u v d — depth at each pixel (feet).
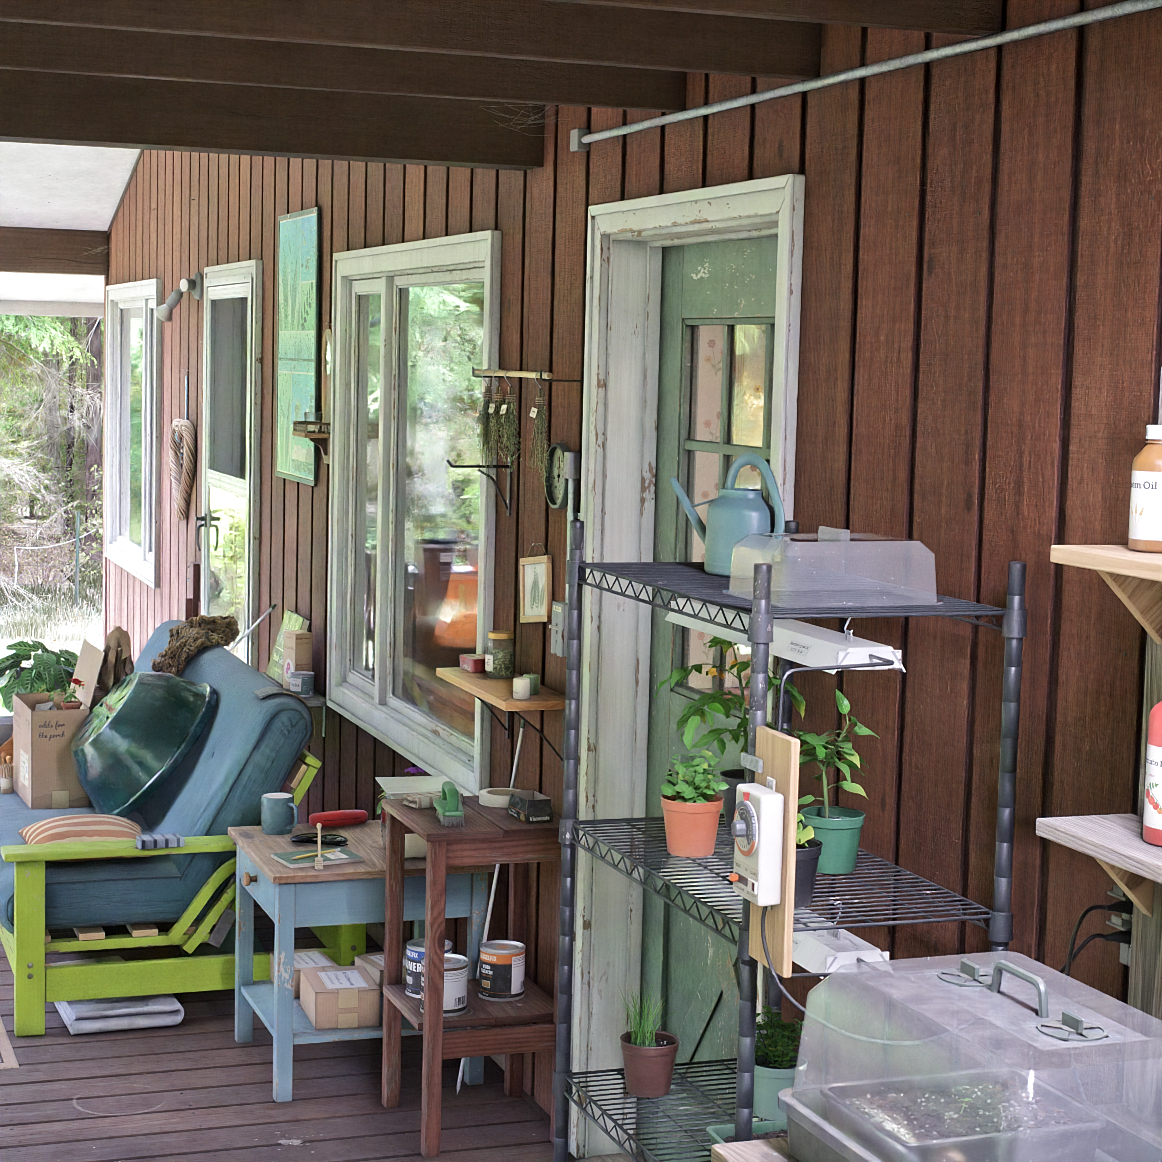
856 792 11.275
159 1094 17.704
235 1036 19.107
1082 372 10.142
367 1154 16.496
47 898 19.171
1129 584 8.931
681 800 11.636
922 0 10.618
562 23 12.105
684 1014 15.801
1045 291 10.423
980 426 11.021
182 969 19.489
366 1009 17.883
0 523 92.626
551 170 17.047
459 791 17.919
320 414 24.381
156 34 13.339
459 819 16.604
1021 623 10.394
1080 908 10.200
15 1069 18.209
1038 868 10.545
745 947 10.103
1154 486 8.664
